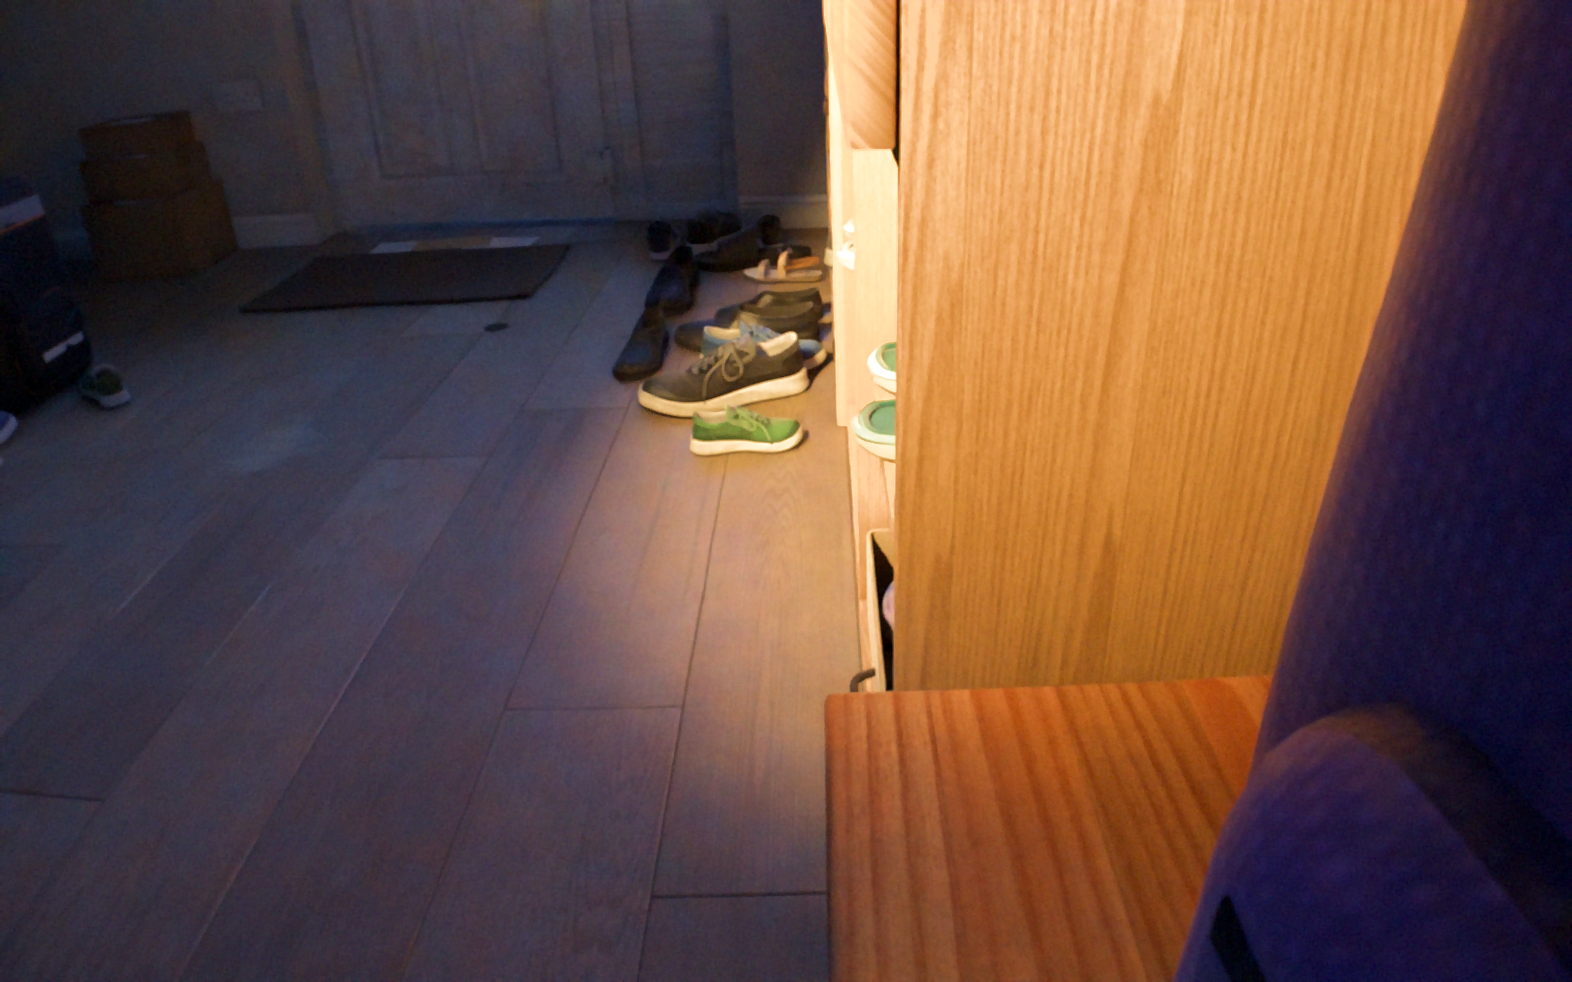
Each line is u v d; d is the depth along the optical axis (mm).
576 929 745
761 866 802
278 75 2518
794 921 753
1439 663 118
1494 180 107
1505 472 106
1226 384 380
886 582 988
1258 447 394
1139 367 376
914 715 366
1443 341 117
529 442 1536
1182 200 346
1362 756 117
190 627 1097
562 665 1043
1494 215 107
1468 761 109
